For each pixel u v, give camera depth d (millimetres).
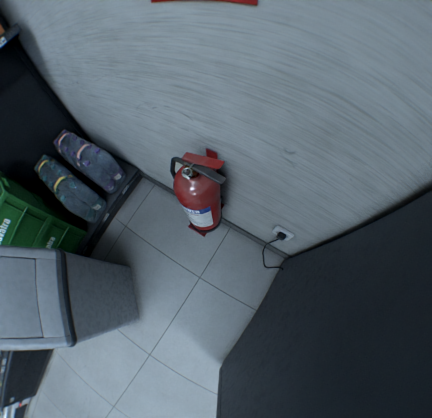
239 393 457
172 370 919
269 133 392
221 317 1030
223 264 1135
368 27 113
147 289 1097
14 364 520
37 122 835
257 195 673
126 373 902
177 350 966
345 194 400
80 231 1039
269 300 891
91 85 569
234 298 1065
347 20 123
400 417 59
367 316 233
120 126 788
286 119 332
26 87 634
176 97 440
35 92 709
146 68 384
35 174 997
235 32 221
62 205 1188
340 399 158
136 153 1002
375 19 98
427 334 103
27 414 591
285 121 338
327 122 282
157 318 1036
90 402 787
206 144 569
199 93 391
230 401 459
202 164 441
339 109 245
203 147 593
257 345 639
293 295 635
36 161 963
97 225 1123
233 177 658
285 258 1123
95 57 406
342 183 379
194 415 795
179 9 210
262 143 433
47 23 287
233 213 980
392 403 83
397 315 170
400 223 259
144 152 920
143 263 1152
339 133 284
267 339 593
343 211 456
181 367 926
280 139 388
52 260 508
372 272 285
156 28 263
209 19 214
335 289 390
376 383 127
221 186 778
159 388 871
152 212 1263
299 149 380
